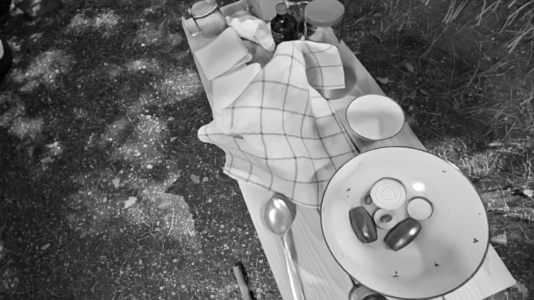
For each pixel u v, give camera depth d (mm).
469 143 893
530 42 800
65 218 1105
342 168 395
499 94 856
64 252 1040
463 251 344
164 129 1222
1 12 2026
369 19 1189
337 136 521
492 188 838
